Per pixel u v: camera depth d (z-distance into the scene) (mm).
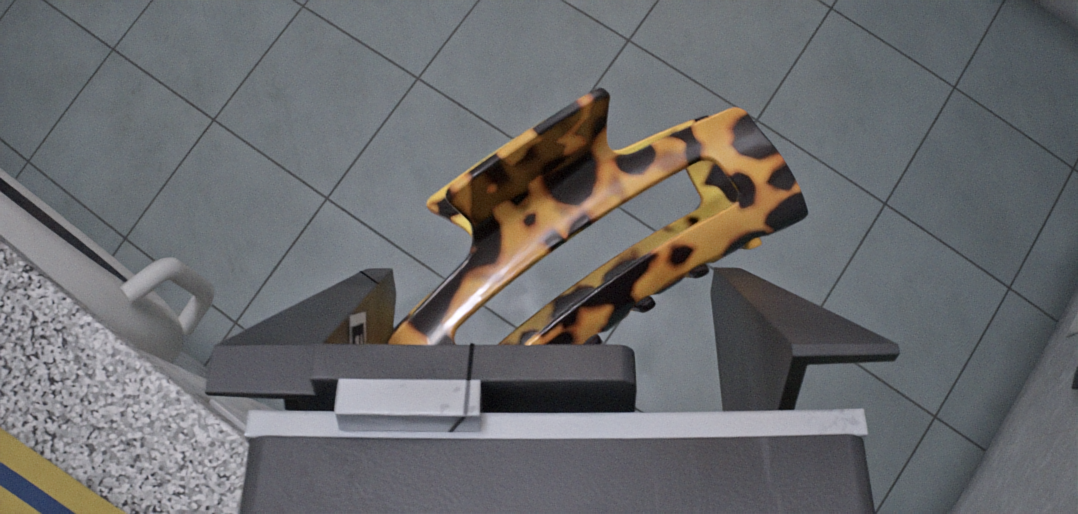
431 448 184
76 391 567
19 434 563
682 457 183
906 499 1405
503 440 185
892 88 1532
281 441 185
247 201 1535
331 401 193
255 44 1588
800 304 236
